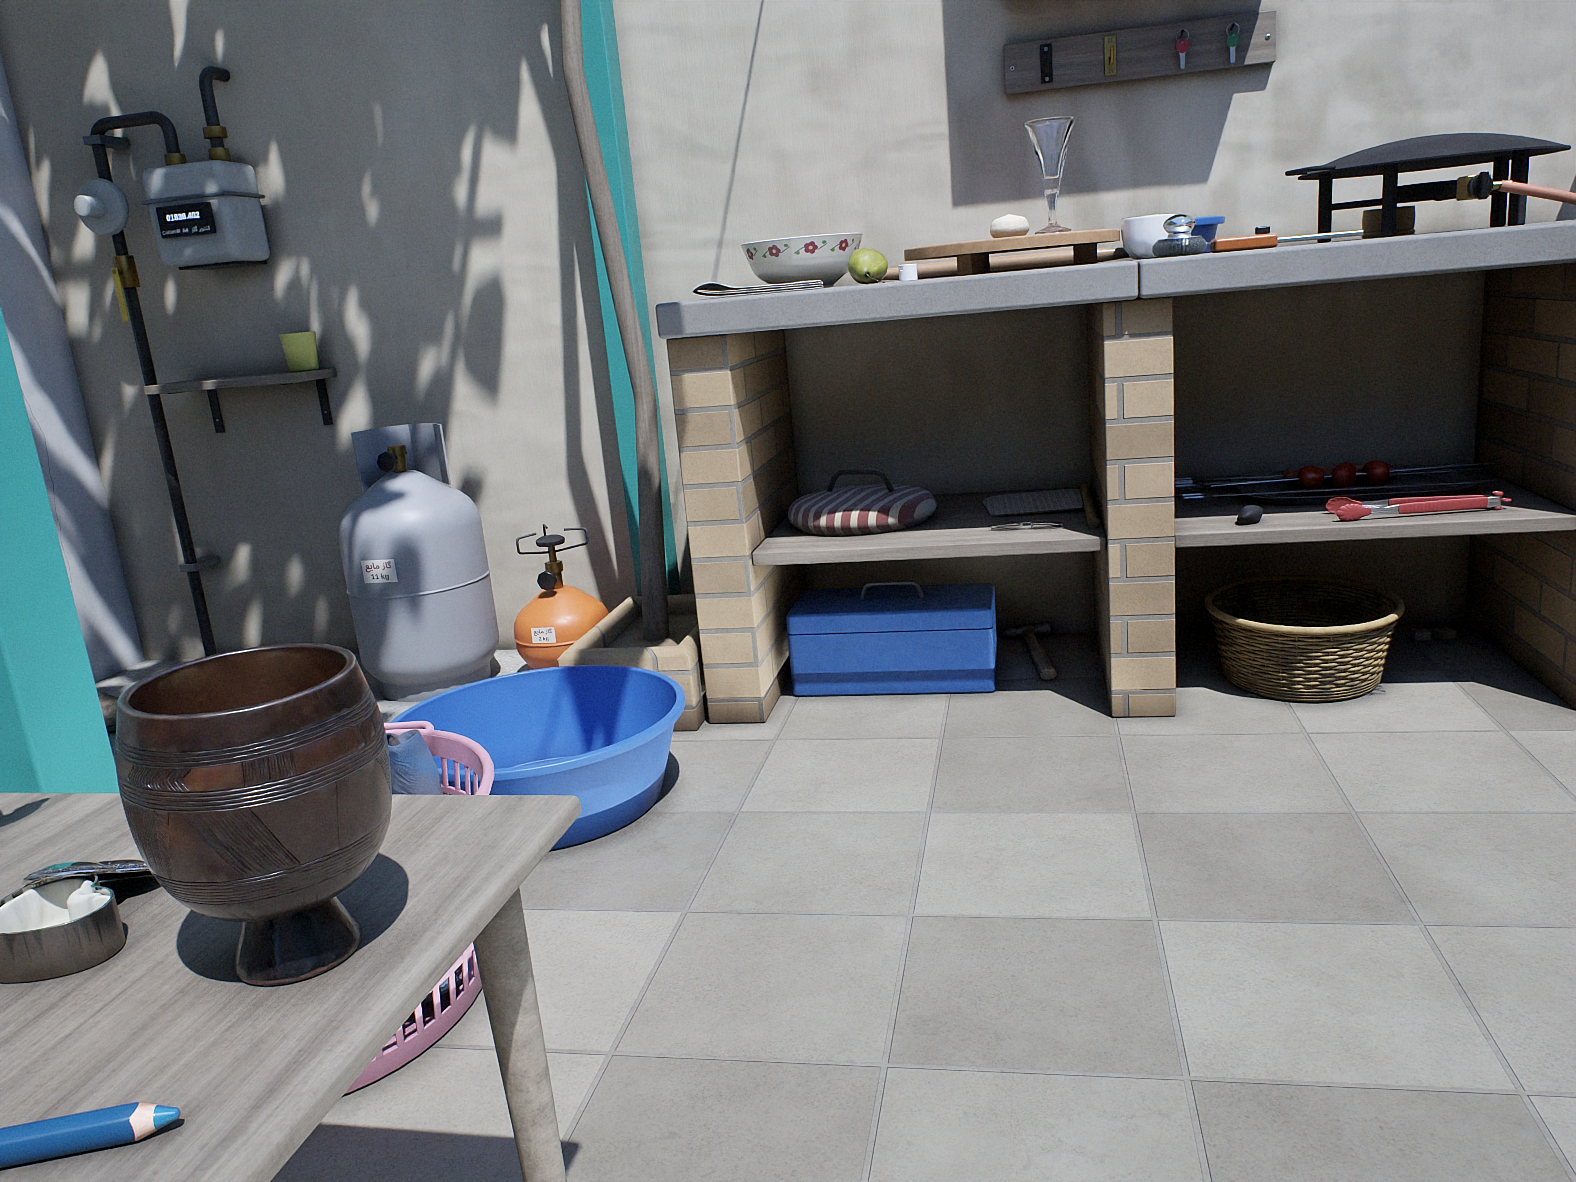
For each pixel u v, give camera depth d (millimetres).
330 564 2894
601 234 2223
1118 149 2325
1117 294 1879
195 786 552
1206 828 1665
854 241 2253
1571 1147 1035
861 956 1427
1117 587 2032
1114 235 2013
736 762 2051
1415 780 1753
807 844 1726
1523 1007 1225
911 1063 1225
